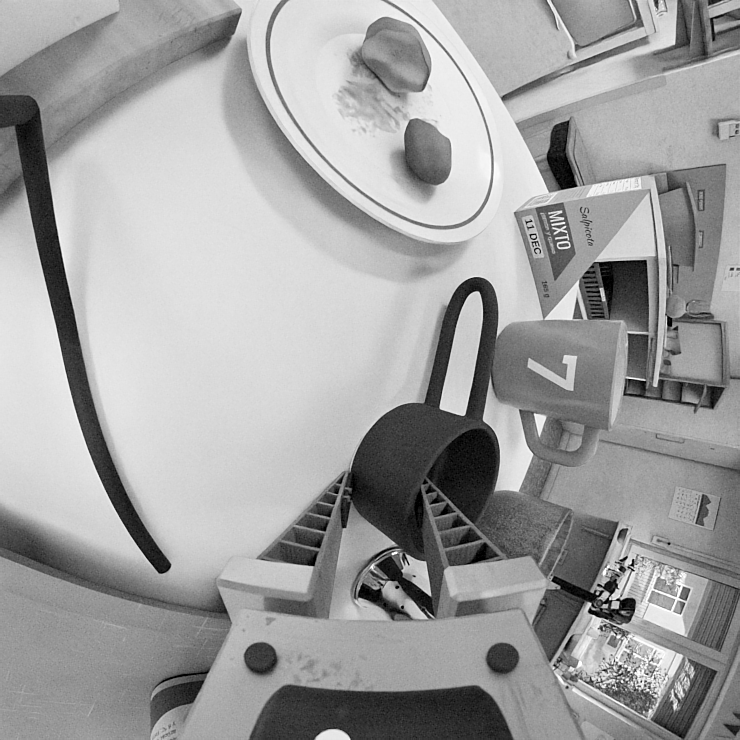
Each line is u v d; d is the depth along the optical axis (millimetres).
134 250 78
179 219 86
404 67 111
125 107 61
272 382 118
